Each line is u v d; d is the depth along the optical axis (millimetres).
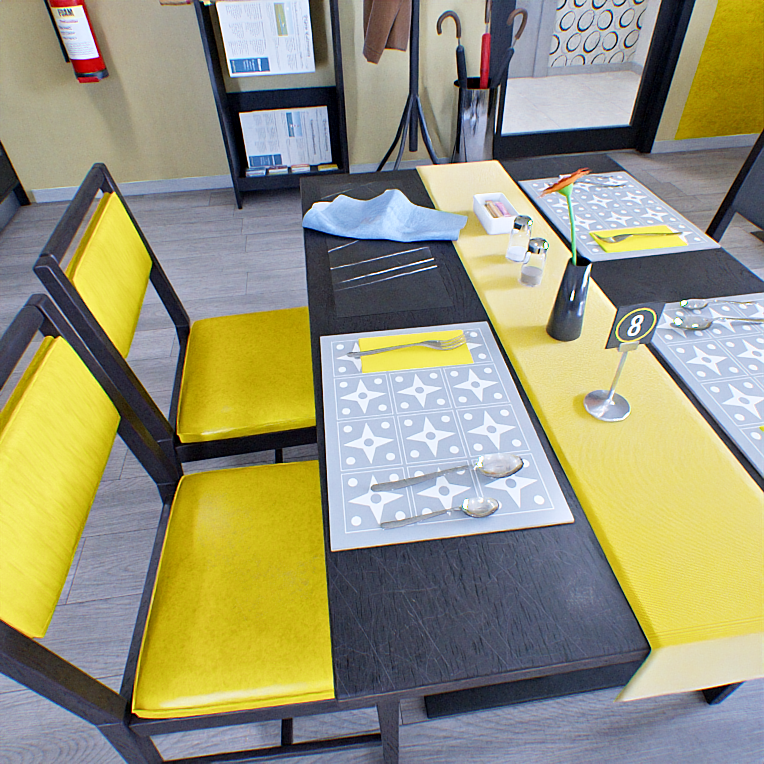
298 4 2427
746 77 3219
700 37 3037
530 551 582
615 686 1157
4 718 1153
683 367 787
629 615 529
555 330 837
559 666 503
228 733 1123
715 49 3091
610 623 524
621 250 1037
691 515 609
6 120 2830
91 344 947
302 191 1293
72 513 724
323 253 1070
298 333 1359
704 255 1029
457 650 509
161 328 2177
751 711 1129
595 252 1037
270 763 1082
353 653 509
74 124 2887
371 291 964
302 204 1240
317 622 820
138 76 2783
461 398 751
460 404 742
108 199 1137
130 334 1052
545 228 1121
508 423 714
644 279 972
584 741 1097
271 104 2927
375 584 559
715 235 1487
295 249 2630
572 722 1122
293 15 2452
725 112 3342
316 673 773
